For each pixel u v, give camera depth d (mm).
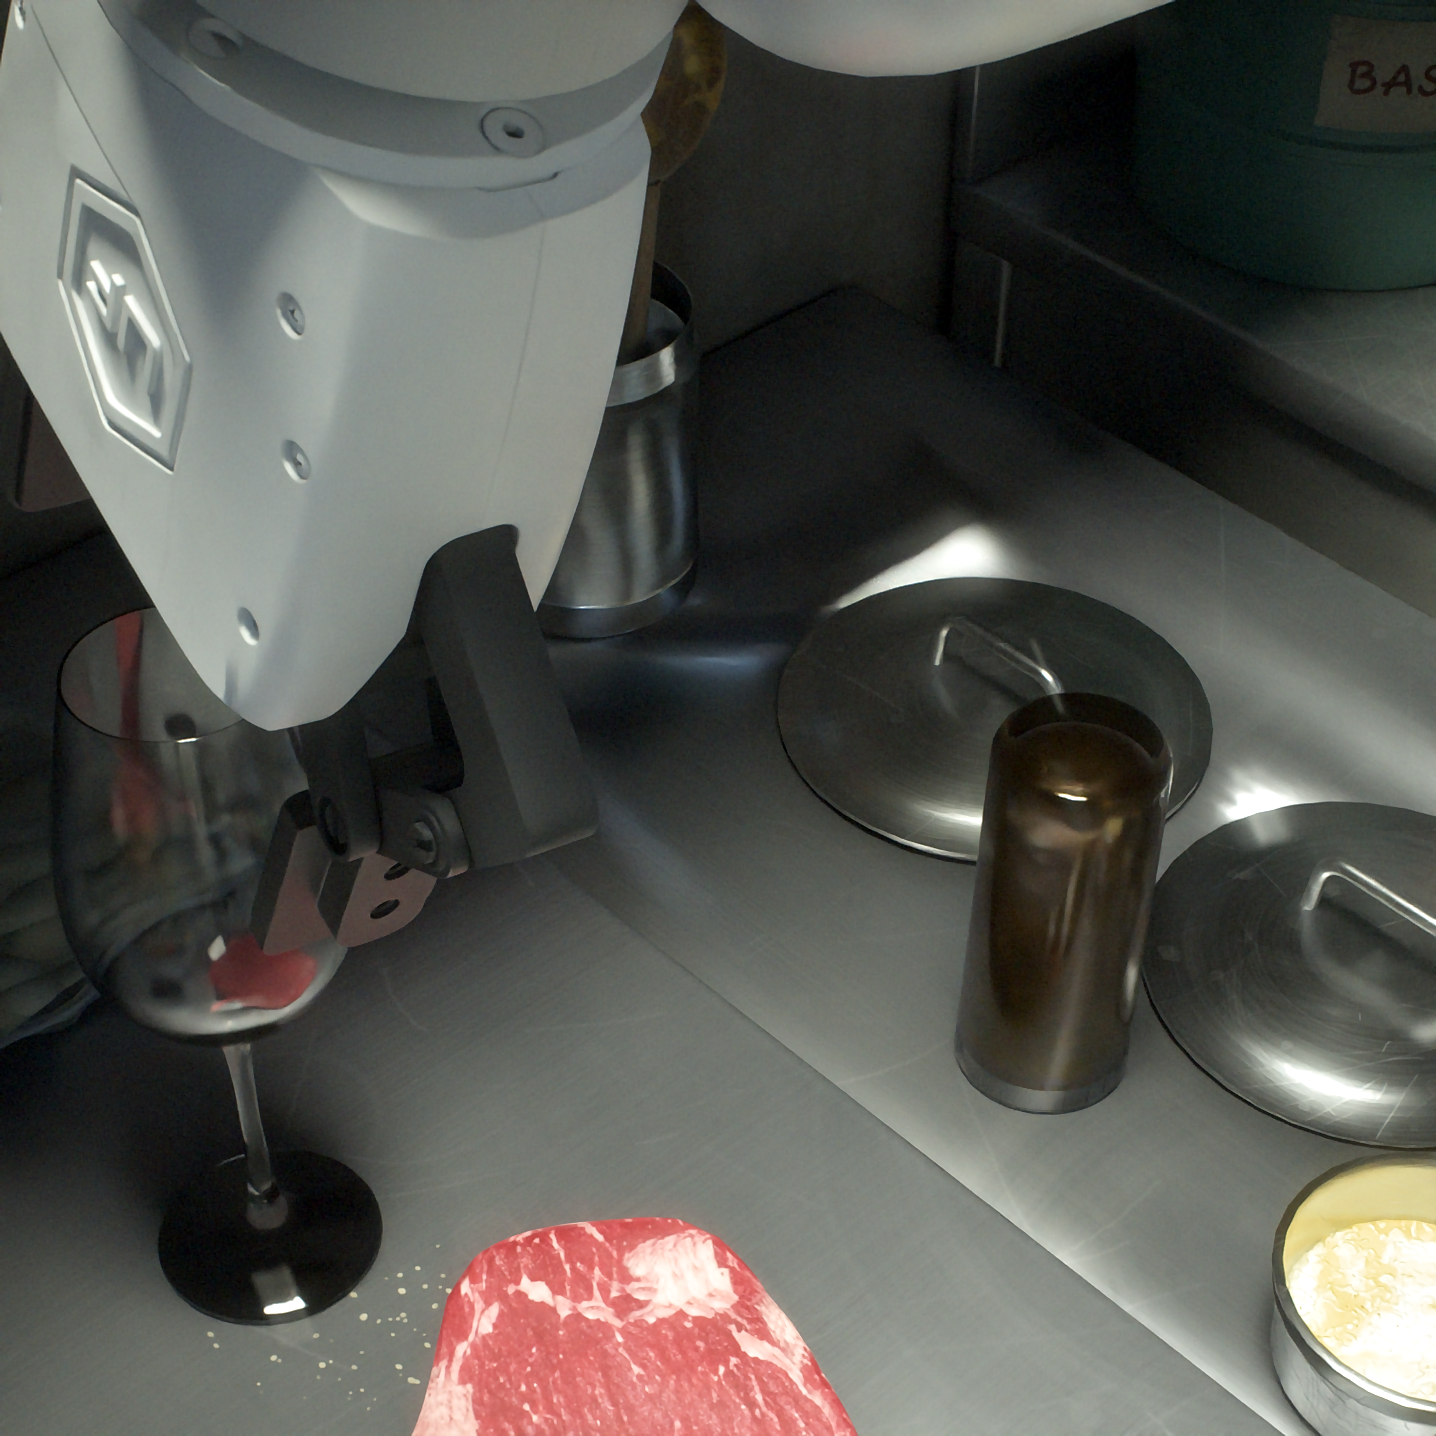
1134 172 1360
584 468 371
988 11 207
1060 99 1384
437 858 391
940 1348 824
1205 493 1242
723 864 1058
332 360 329
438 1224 851
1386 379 1259
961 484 1240
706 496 1226
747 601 1174
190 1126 875
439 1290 833
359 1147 872
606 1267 819
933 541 1209
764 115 1254
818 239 1331
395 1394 805
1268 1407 886
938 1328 829
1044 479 1245
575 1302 808
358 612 366
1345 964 1014
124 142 348
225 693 385
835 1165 874
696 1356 796
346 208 315
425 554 362
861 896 1048
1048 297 1376
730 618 1165
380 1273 837
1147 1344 828
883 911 1042
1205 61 1261
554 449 361
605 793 1084
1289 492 1322
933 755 1090
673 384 1083
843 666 1131
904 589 1174
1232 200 1295
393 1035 906
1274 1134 970
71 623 1052
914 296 1413
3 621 1052
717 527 1210
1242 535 1220
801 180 1298
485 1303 808
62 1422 794
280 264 328
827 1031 997
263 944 439
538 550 379
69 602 1061
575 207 327
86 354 382
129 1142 870
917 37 210
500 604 370
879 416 1276
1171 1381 818
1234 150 1277
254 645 372
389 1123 879
